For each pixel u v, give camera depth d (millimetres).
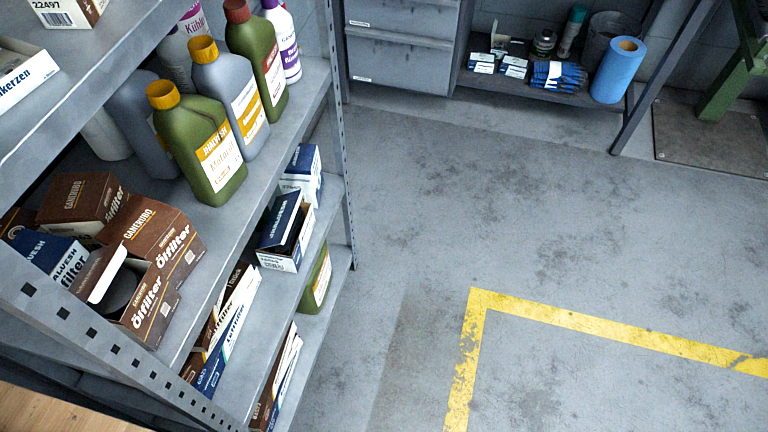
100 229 672
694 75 2255
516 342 1597
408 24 1826
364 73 2083
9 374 867
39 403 629
